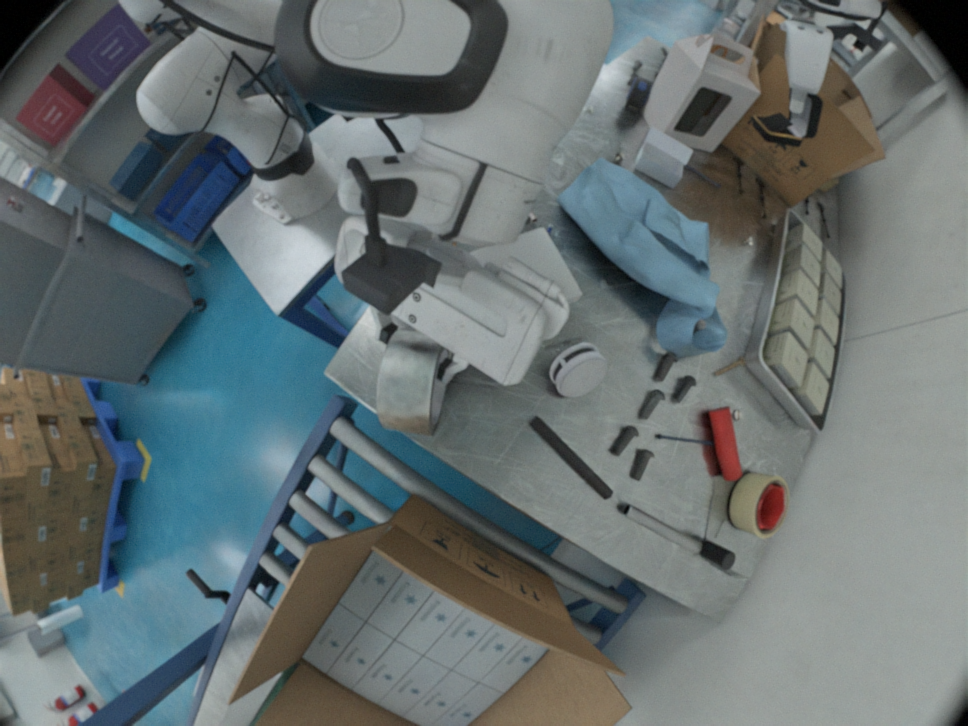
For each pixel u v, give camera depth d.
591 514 0.357
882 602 0.130
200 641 0.494
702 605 0.344
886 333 0.259
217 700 0.436
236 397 1.121
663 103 0.342
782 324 0.338
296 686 0.281
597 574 0.802
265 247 0.498
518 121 0.120
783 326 0.334
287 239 0.499
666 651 0.411
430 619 0.333
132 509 1.072
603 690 0.228
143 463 1.094
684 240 0.367
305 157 0.393
